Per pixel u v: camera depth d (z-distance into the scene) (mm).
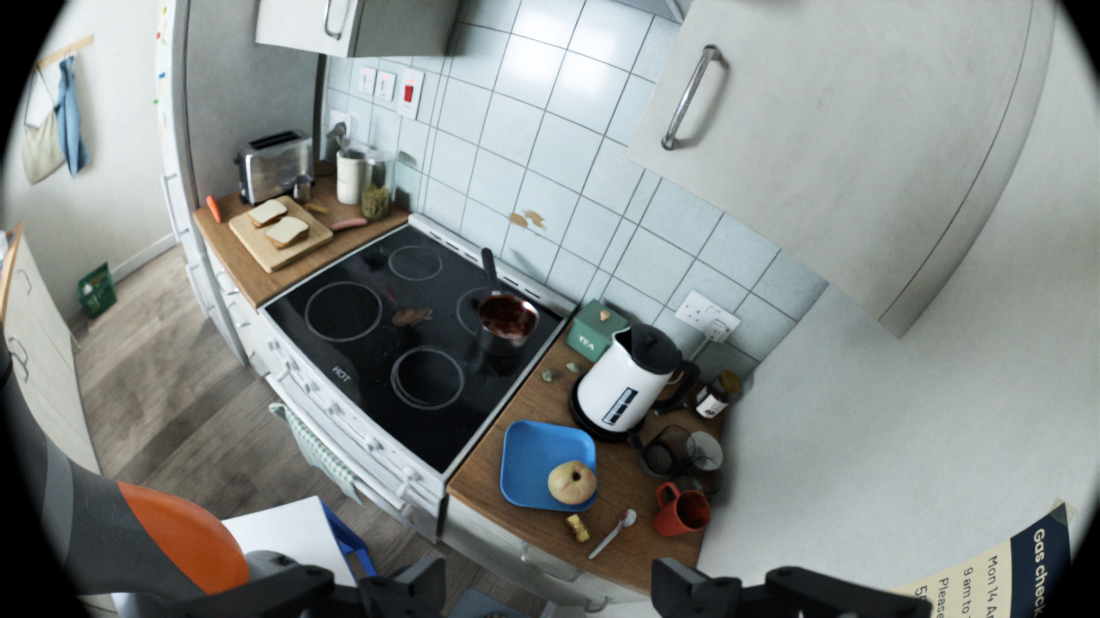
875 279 354
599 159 761
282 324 621
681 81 359
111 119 598
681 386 697
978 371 195
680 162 410
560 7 611
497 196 918
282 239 732
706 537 569
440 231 1017
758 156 364
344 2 458
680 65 350
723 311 799
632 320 931
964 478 154
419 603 52
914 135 251
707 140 382
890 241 324
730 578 72
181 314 1206
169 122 508
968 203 238
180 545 125
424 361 707
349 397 579
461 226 1019
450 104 835
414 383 660
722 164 388
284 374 684
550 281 981
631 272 865
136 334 945
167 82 428
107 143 637
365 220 940
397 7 540
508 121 800
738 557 439
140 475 574
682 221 752
